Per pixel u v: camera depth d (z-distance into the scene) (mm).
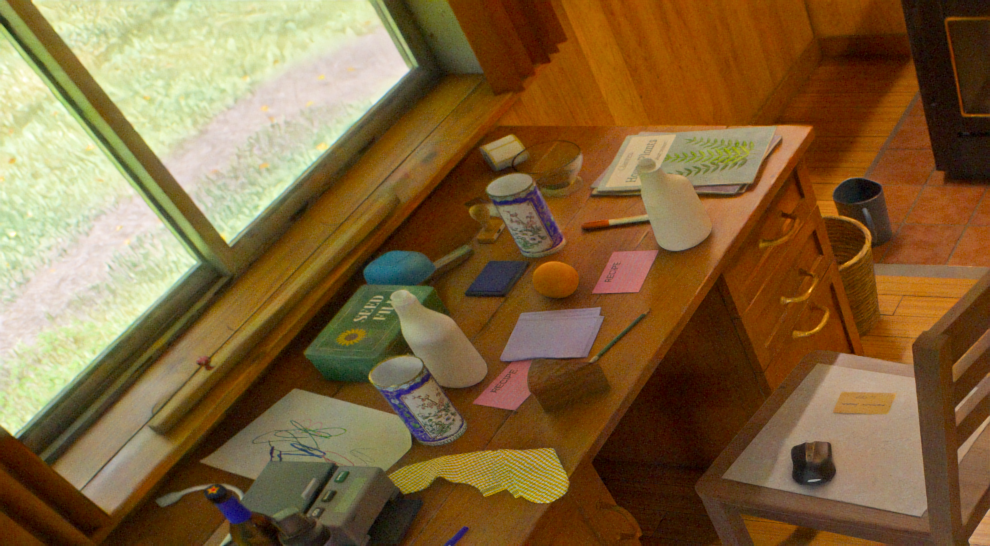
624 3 3173
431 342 2111
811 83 4048
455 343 2130
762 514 2339
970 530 2220
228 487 2136
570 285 2285
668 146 2569
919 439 2306
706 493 2320
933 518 2109
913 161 3642
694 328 2544
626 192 2504
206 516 2107
